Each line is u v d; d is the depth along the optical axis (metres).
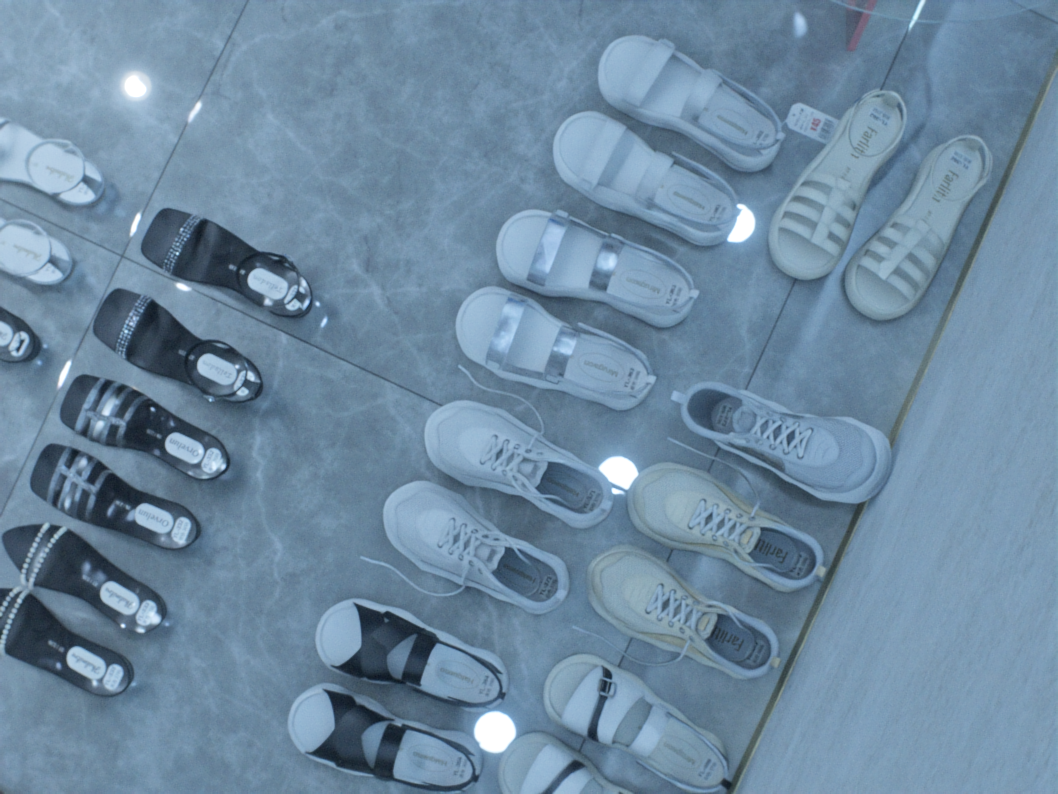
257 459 2.627
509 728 2.601
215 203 2.654
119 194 2.654
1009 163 2.646
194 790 2.593
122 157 2.658
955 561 1.812
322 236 2.650
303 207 2.653
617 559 2.555
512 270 2.598
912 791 1.552
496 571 2.573
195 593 2.613
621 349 2.552
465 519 2.538
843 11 2.676
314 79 2.667
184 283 2.645
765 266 2.649
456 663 2.551
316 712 2.558
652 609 2.523
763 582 2.616
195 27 2.672
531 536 2.620
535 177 2.657
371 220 2.652
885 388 2.637
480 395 2.635
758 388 2.636
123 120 2.662
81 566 2.596
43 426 2.630
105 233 2.650
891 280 2.570
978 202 2.656
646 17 2.675
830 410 2.634
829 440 2.462
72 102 2.664
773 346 2.640
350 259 2.648
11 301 2.643
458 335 2.596
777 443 2.471
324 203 2.654
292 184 2.656
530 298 2.645
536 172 2.658
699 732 2.540
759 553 2.573
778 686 2.576
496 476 2.542
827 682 2.220
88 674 2.548
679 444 2.628
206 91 2.665
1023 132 2.642
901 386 2.637
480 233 2.651
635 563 2.549
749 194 2.656
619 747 2.557
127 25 2.672
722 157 2.642
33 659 2.587
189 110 2.663
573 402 2.634
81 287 2.644
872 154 2.603
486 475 2.550
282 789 2.594
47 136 2.660
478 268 2.648
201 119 2.662
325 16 2.674
